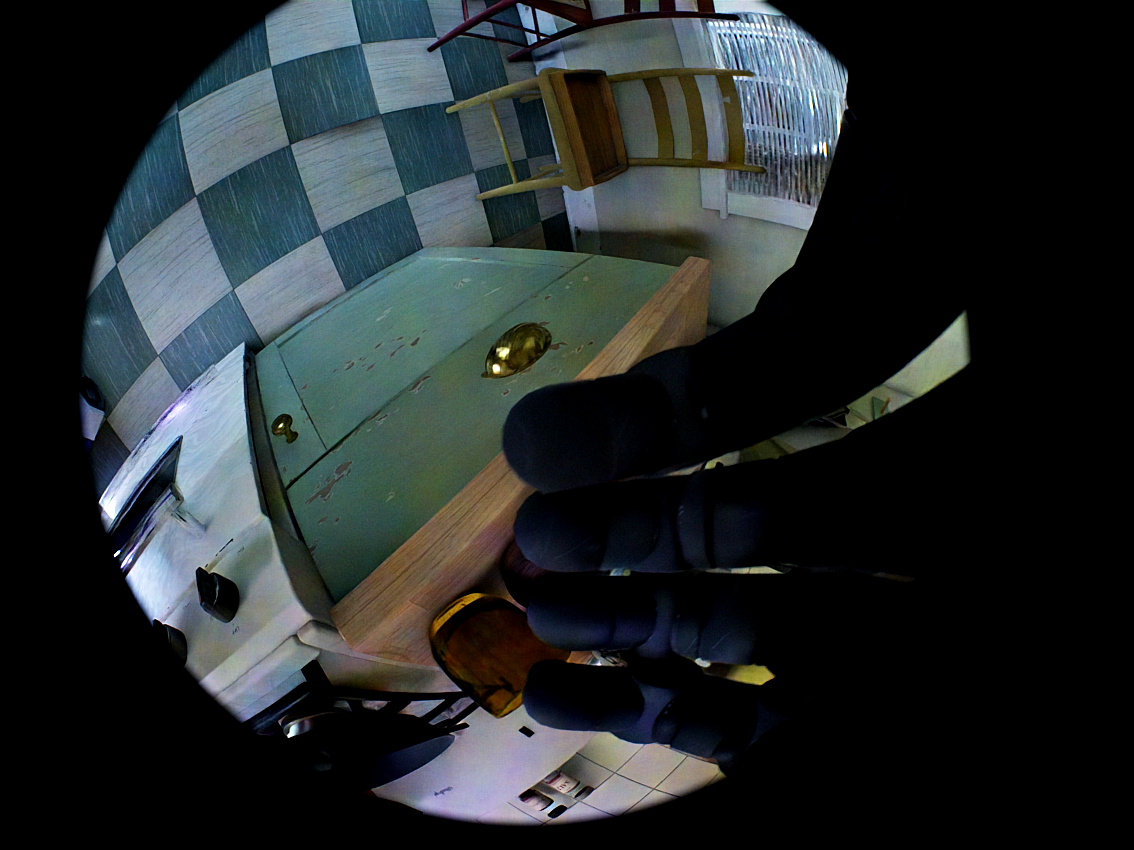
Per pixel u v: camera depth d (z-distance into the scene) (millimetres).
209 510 204
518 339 348
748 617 51
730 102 618
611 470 56
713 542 58
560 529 69
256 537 182
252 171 526
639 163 948
